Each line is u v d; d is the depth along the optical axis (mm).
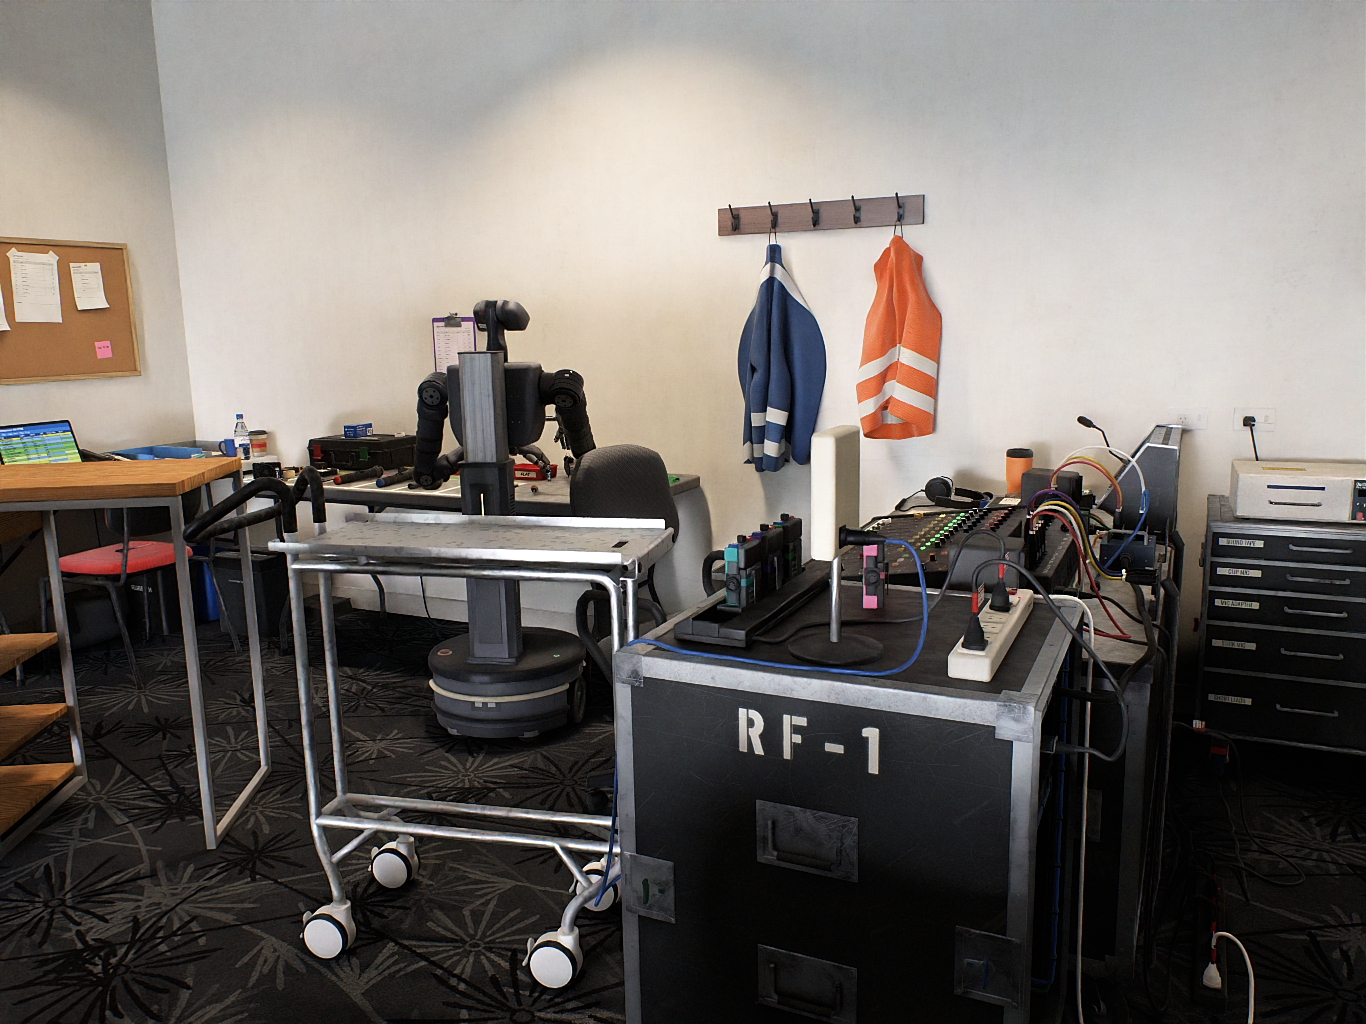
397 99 4612
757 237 4011
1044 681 1430
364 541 2272
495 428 3368
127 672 4313
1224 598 3038
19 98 4600
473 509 3407
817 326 3960
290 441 5225
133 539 5218
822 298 3942
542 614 4725
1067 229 3539
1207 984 2110
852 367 3936
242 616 4776
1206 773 3158
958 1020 1457
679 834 1605
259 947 2384
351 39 4664
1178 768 3197
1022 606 1680
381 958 2333
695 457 4279
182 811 3063
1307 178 3225
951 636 1642
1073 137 3485
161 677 4242
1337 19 3127
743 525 4238
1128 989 2168
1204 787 3067
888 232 3796
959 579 1981
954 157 3656
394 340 4841
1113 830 1943
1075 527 2147
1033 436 3698
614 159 4213
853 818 1470
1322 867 2619
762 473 4164
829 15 3758
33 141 4665
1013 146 3569
